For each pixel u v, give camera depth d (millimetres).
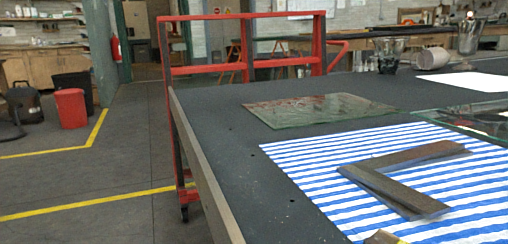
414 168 445
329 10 8012
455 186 394
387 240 288
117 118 4249
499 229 315
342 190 396
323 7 7949
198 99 953
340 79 1165
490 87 912
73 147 3238
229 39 9246
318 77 1233
